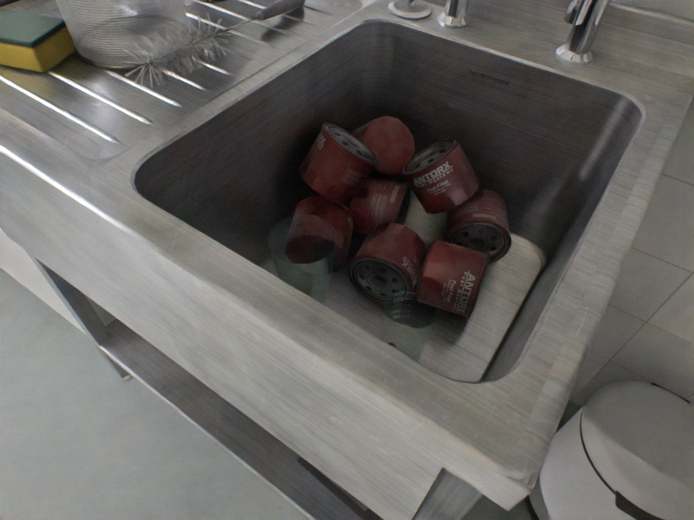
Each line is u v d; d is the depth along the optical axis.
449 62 0.704
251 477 1.140
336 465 0.525
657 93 0.595
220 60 0.636
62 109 0.548
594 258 0.415
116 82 0.594
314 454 0.550
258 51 0.655
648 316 0.904
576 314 0.376
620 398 0.890
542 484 1.035
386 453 0.410
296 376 0.420
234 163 0.610
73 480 1.127
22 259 1.089
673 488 0.788
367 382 0.333
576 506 0.930
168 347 0.641
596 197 0.542
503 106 0.697
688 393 0.965
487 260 0.651
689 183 0.716
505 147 0.733
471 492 0.397
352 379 0.339
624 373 1.030
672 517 0.777
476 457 0.304
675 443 0.827
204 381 0.644
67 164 0.479
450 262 0.654
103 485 1.121
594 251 0.420
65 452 1.168
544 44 0.674
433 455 0.340
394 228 0.691
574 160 0.684
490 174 0.777
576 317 0.374
